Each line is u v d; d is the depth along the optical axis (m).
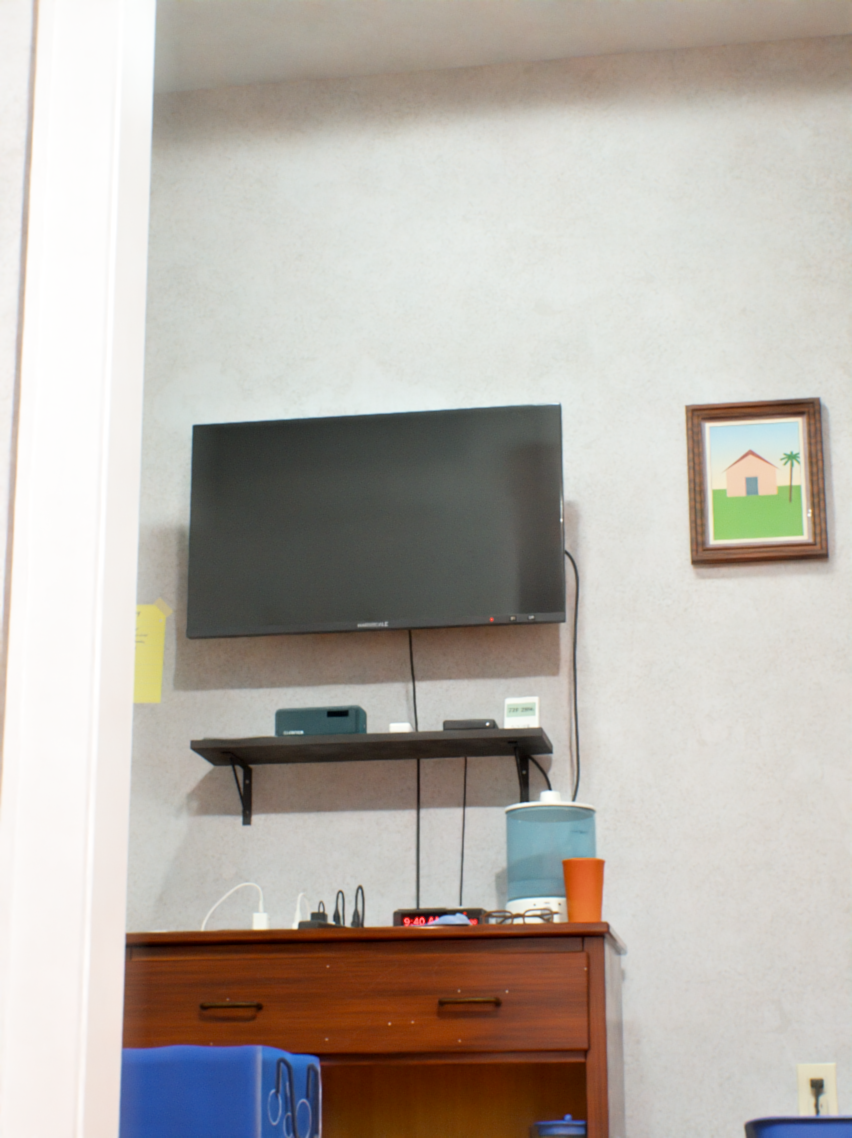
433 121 4.694
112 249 2.578
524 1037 3.759
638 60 4.652
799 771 4.209
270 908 4.309
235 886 4.332
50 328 2.546
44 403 2.522
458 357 4.544
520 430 4.298
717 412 4.397
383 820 4.317
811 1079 4.041
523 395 4.499
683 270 4.513
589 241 4.563
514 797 4.286
